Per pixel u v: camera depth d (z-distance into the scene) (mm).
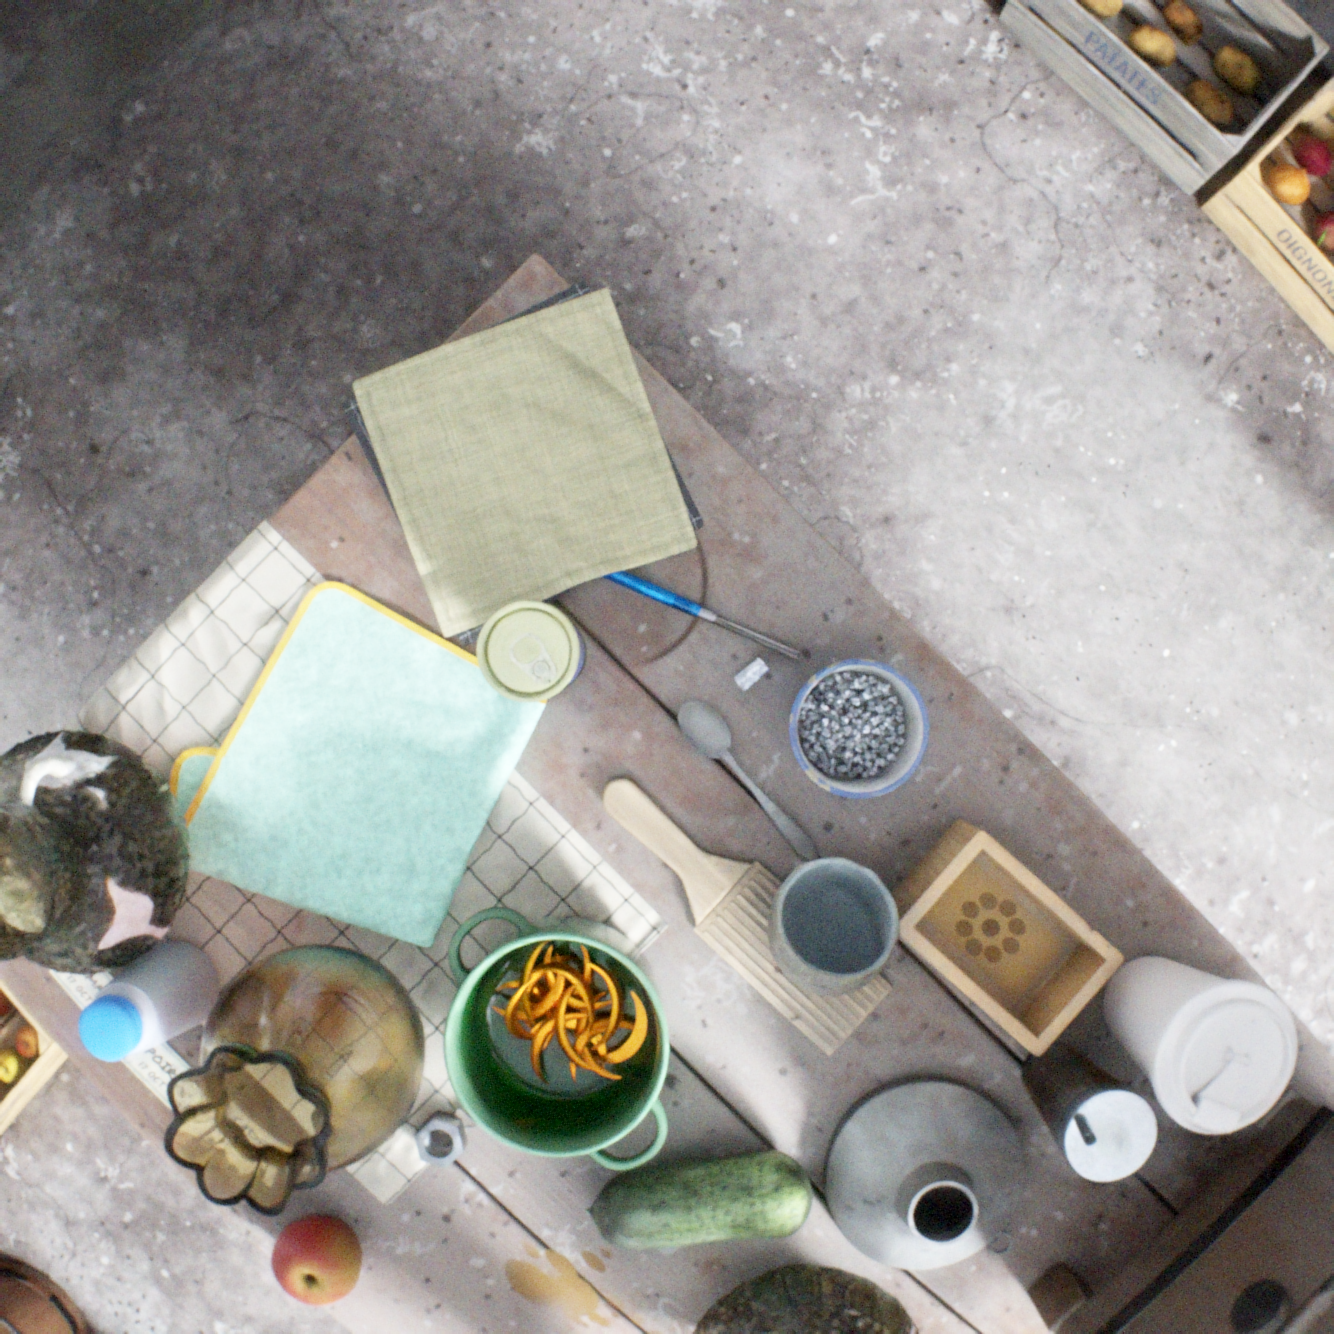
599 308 732
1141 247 1592
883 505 1585
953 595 1582
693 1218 672
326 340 1589
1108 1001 713
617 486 729
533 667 640
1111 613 1581
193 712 728
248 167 1596
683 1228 672
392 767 717
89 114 1601
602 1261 721
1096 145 1595
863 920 700
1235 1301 537
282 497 1585
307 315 1590
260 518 1585
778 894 654
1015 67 1597
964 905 715
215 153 1596
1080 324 1590
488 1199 723
